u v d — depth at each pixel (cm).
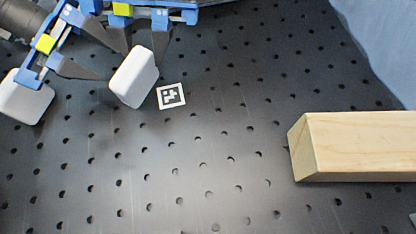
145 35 50.8
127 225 34.6
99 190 37.1
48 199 37.0
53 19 29.3
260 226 33.5
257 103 42.0
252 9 52.2
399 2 36.6
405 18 36.1
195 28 50.7
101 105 43.8
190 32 50.3
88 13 30.0
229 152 38.4
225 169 37.3
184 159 38.4
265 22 50.3
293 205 34.4
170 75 45.8
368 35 43.8
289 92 42.6
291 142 37.0
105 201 36.3
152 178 37.4
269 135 39.3
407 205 33.5
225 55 47.1
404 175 30.0
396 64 38.6
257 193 35.4
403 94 39.4
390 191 34.4
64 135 41.6
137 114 42.5
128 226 34.6
